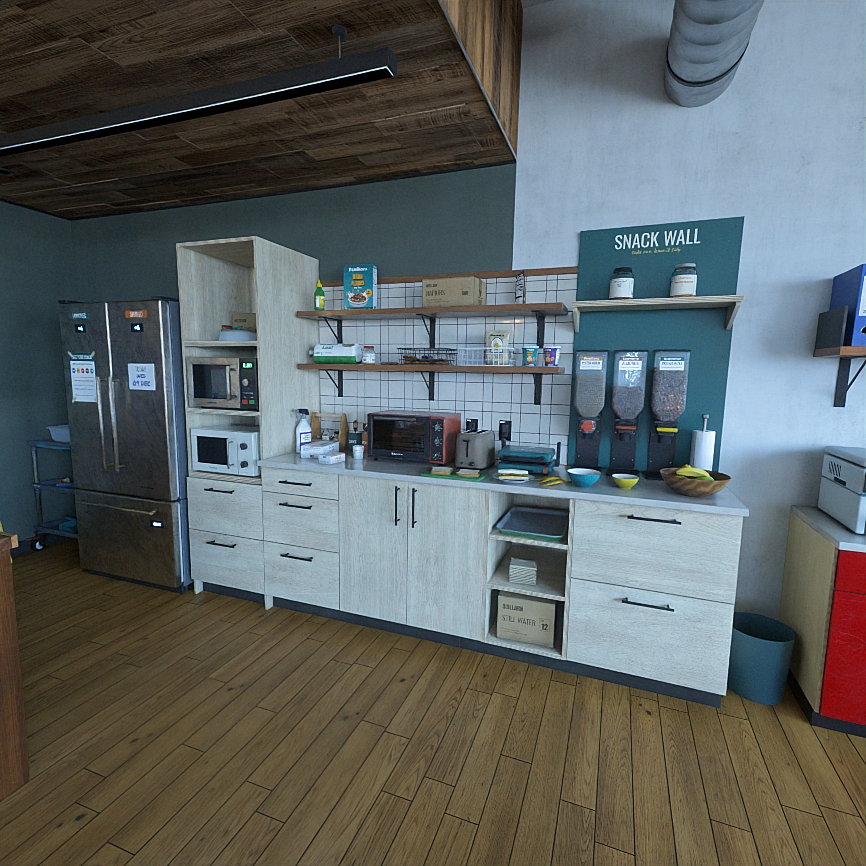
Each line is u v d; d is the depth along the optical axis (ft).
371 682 7.368
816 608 6.630
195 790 5.485
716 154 7.660
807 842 5.038
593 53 8.097
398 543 8.238
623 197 8.181
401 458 8.797
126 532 10.157
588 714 6.772
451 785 5.586
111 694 7.054
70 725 6.455
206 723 6.497
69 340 10.070
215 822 5.110
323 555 8.819
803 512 7.361
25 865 4.692
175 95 6.882
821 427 7.594
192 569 10.024
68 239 12.792
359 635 8.653
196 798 5.386
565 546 7.239
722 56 6.521
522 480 7.563
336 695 7.067
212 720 6.551
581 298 8.535
